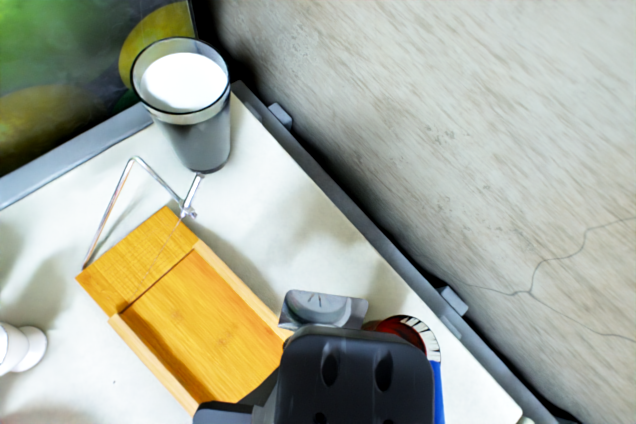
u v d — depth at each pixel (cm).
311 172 53.6
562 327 39.1
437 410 11.9
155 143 44.8
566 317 37.7
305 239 43.3
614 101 22.3
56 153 42.3
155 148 44.6
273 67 53.3
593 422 45.8
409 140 39.6
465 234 42.2
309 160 54.3
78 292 37.6
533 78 25.3
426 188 42.6
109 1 35.1
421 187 43.2
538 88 25.4
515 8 23.4
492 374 47.1
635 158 23.4
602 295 32.3
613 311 32.4
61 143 44.6
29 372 34.5
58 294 37.3
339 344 10.6
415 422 10.1
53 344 35.6
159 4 39.2
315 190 45.8
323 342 10.6
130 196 42.0
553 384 47.6
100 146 43.4
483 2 24.7
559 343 41.3
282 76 52.9
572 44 22.2
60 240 39.2
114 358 36.0
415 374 10.4
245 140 46.8
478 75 28.4
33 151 42.6
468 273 46.9
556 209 30.4
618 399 39.4
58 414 33.7
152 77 33.3
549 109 25.7
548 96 25.2
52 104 39.5
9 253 37.9
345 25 36.3
